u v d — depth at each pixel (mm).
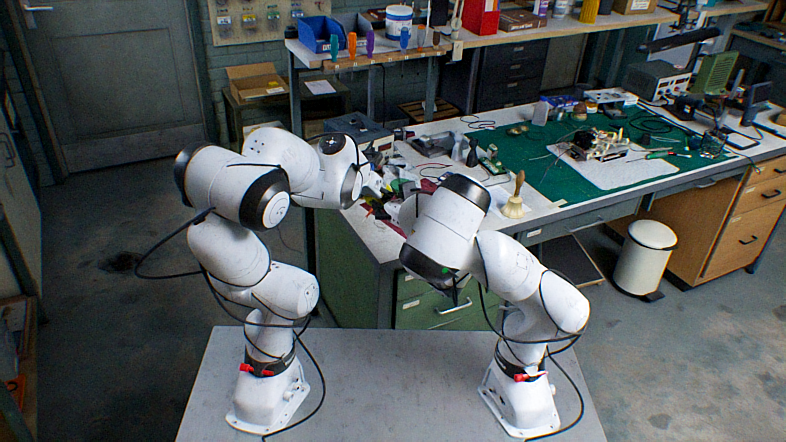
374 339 1575
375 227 1765
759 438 2177
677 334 2620
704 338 2606
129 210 3257
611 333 2607
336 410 1378
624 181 2051
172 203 3335
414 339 1581
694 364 2473
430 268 1027
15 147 2768
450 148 2224
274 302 1188
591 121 2487
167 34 3384
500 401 1388
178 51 3452
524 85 4041
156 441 2060
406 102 4327
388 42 1952
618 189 2013
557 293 1190
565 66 5010
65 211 3223
